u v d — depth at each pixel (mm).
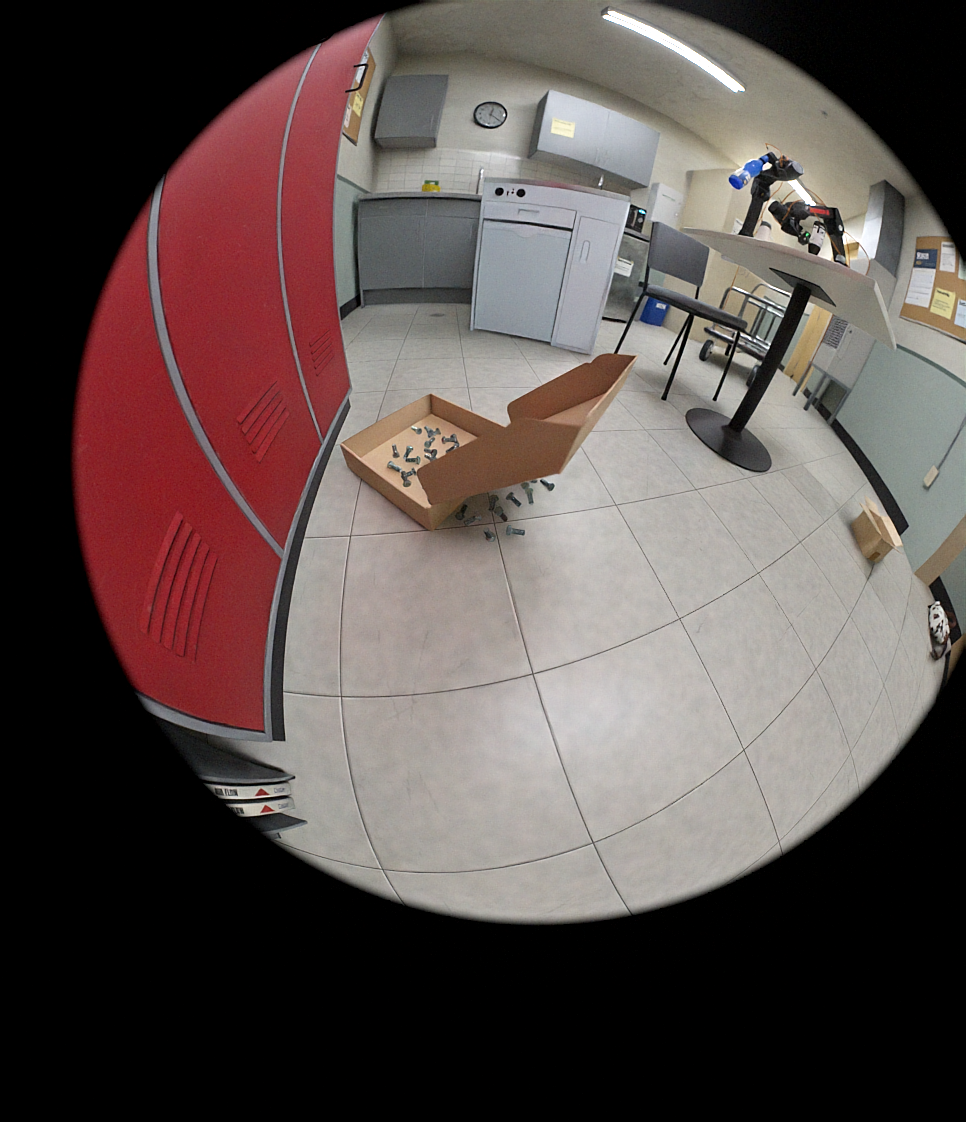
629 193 2125
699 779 217
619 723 308
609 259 1197
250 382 274
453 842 132
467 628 402
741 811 140
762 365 864
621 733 295
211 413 195
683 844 117
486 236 1217
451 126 1354
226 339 207
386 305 1939
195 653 98
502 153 1658
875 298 295
